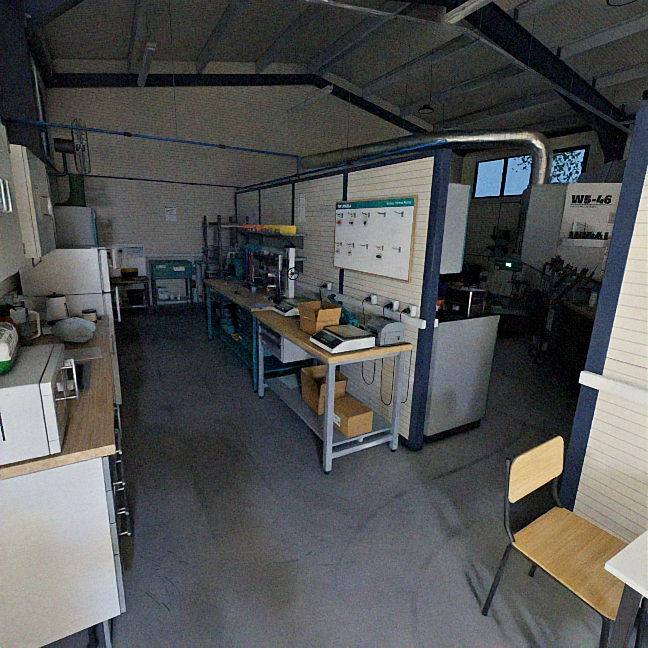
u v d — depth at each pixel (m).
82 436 1.407
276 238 4.965
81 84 6.463
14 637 1.342
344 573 1.898
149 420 3.299
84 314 2.888
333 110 8.851
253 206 5.616
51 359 1.424
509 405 3.799
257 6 5.543
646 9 5.219
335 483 2.563
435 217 2.554
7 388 1.174
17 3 3.072
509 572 1.933
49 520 1.315
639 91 7.059
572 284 4.650
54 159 6.559
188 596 1.757
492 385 4.281
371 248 3.172
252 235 5.325
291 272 3.942
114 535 1.440
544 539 1.570
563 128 8.686
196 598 1.749
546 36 6.122
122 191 7.152
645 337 1.600
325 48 7.611
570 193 5.226
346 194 3.456
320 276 4.020
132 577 1.842
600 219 5.186
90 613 1.459
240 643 1.567
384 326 2.644
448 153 2.471
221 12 5.567
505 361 5.091
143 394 3.790
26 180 2.084
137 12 4.973
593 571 1.428
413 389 2.900
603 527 1.811
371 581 1.860
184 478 2.566
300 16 6.019
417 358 2.831
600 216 5.179
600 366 1.760
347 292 3.589
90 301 3.187
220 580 1.840
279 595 1.775
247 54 7.330
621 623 1.142
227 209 8.165
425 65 7.240
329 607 1.726
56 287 3.049
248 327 3.883
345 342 2.471
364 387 3.483
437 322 2.775
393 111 9.643
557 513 1.718
